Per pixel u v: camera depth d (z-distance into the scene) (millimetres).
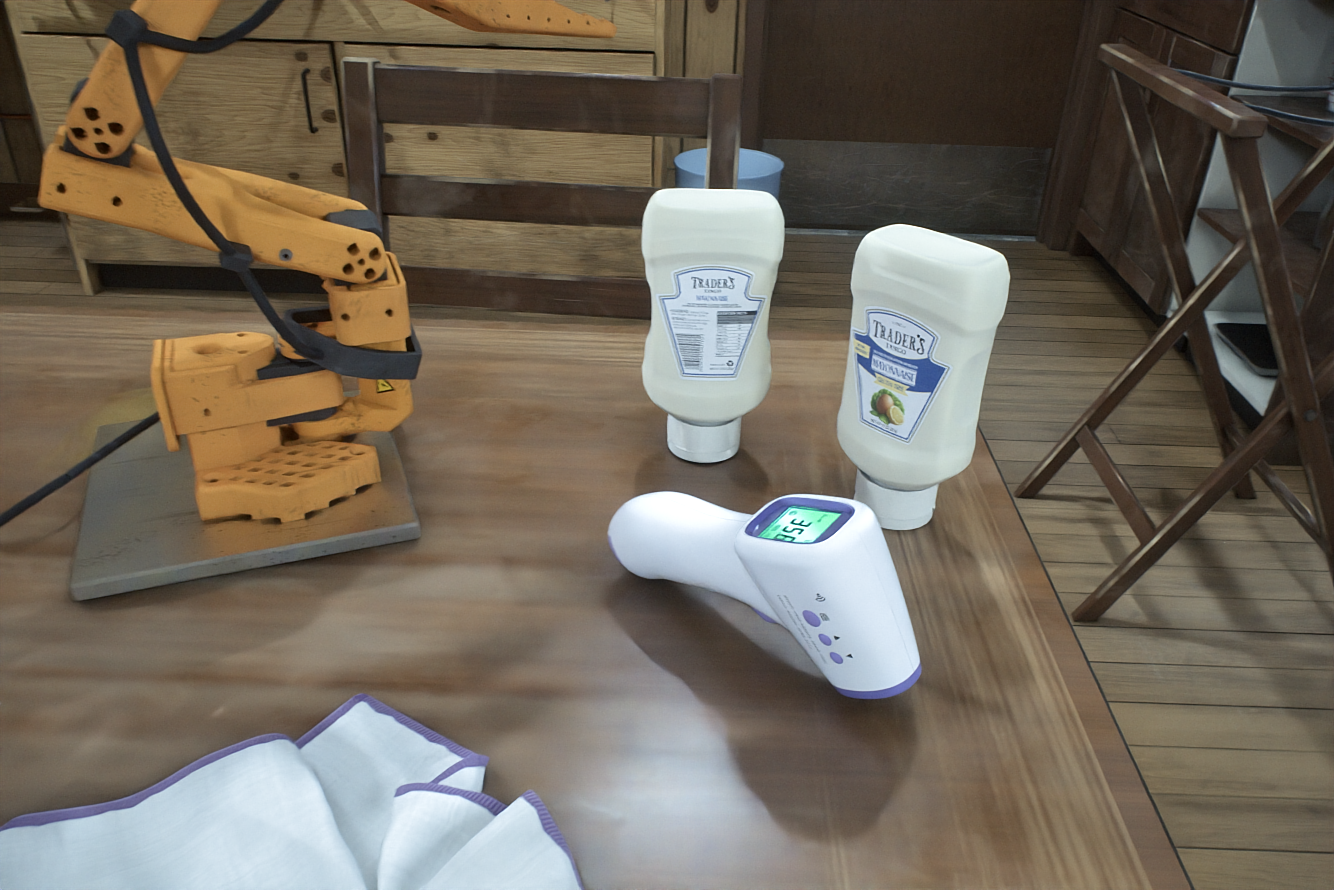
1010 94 3008
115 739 405
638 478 577
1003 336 2592
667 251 528
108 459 559
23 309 751
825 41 2948
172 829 365
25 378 660
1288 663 1581
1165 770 1393
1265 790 1367
